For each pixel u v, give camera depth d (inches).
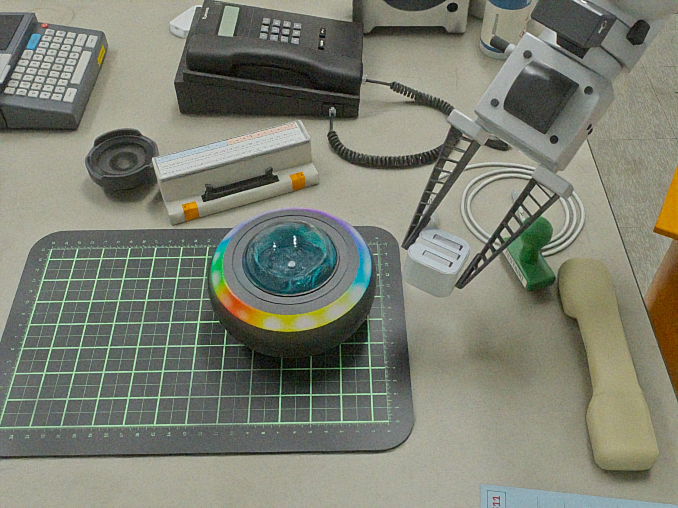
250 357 25.96
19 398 25.02
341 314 24.07
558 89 21.19
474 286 28.00
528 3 34.82
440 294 23.85
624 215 69.76
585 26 18.79
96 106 34.85
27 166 32.33
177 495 23.00
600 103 21.66
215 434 24.13
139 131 31.75
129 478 23.36
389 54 37.20
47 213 30.56
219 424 24.35
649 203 70.70
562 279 27.06
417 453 23.81
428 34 38.24
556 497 22.84
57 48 35.44
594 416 23.46
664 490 22.97
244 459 23.73
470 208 30.40
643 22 20.98
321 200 30.89
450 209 30.50
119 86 35.77
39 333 26.67
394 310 27.17
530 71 21.50
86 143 33.23
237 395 25.02
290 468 23.53
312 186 31.41
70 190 31.38
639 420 23.09
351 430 24.18
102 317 27.08
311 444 23.88
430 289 23.87
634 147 75.63
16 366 25.81
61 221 30.27
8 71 33.70
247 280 24.55
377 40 37.95
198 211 30.08
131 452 23.76
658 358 25.95
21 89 33.30
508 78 22.38
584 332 25.16
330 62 33.21
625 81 82.39
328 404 24.78
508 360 25.95
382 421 24.37
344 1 40.24
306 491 23.05
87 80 34.72
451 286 23.71
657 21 21.30
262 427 24.27
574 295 26.20
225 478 23.34
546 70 21.54
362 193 31.12
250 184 30.36
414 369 25.76
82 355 26.07
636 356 26.01
